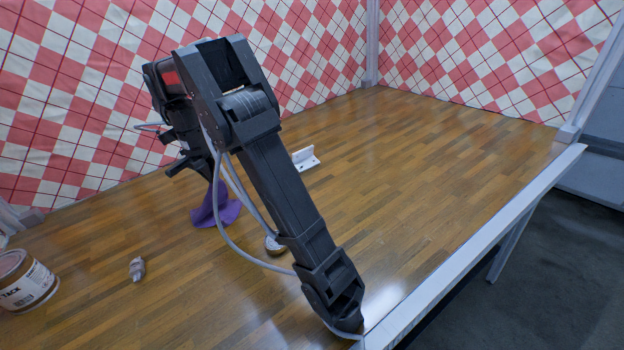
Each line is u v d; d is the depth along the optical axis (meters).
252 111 0.315
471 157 0.749
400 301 0.455
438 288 0.467
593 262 1.258
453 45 0.957
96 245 0.663
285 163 0.341
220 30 0.855
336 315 0.380
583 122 0.724
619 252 1.280
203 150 0.566
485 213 0.583
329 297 0.383
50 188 0.783
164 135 0.578
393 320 0.435
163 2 0.745
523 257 1.324
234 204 0.718
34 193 0.766
